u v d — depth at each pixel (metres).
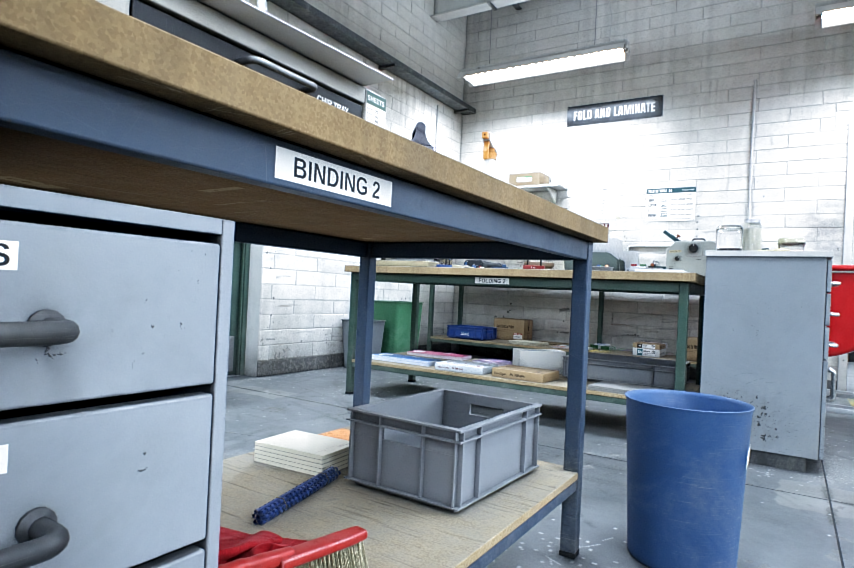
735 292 2.500
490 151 1.511
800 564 1.506
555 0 5.887
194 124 0.504
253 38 0.600
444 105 6.100
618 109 5.517
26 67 0.393
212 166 0.521
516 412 1.349
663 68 5.315
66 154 0.724
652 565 1.435
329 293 4.696
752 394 2.455
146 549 0.492
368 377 1.867
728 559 1.400
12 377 0.402
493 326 6.149
